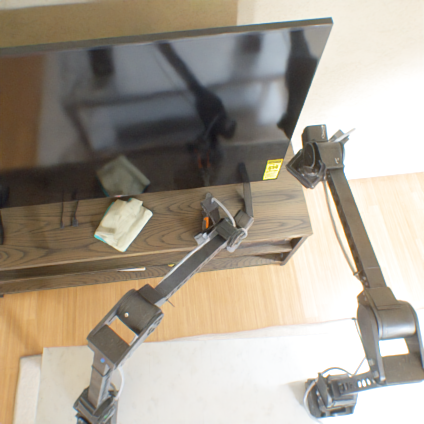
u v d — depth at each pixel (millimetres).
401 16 952
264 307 1646
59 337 1609
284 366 1064
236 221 1083
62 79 699
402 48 1063
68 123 828
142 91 756
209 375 1058
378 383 587
